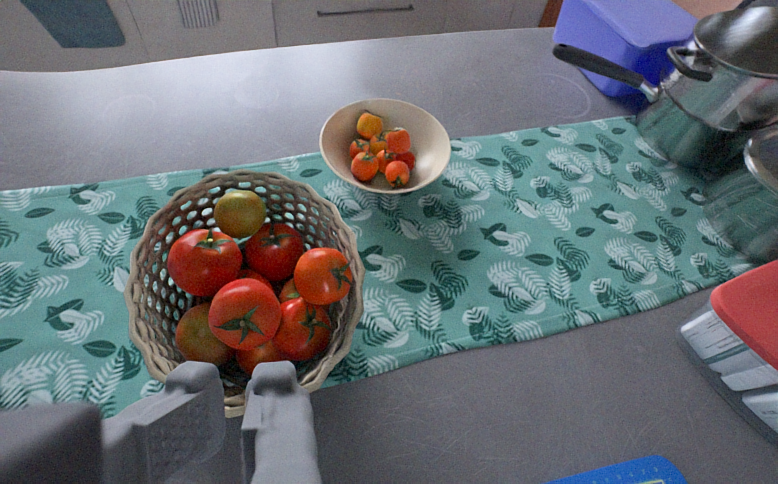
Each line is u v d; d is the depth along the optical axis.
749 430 0.410
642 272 0.503
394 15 1.778
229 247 0.375
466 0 1.854
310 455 0.112
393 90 0.654
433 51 0.723
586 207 0.553
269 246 0.416
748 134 0.558
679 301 0.485
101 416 0.061
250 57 0.669
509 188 0.559
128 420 0.124
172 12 1.501
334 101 0.627
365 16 1.745
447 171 0.567
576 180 0.579
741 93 0.511
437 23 1.867
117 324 0.411
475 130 0.619
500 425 0.392
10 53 1.484
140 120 0.571
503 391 0.410
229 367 0.395
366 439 0.375
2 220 0.464
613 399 0.413
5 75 0.596
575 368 0.429
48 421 0.056
